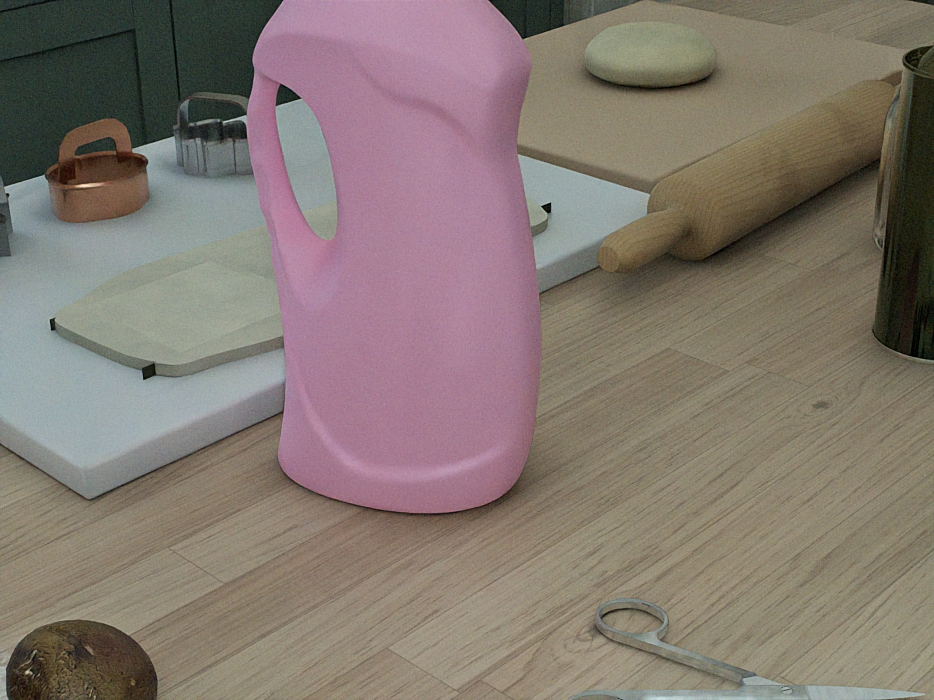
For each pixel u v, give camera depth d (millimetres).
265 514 733
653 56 1242
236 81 2683
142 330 850
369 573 689
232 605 669
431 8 639
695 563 693
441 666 631
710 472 762
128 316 866
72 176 1012
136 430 765
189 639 648
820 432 796
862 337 892
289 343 735
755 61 1323
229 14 2629
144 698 580
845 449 780
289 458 752
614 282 965
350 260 688
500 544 708
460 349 690
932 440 787
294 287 726
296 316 726
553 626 653
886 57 1329
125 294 892
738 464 769
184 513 735
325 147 1135
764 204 1000
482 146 657
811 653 635
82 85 2464
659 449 783
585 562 695
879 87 1132
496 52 649
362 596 674
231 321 858
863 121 1094
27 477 766
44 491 754
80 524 728
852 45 1363
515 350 699
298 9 658
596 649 639
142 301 883
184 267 926
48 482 761
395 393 703
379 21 636
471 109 644
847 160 1077
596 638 646
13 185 1072
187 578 688
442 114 645
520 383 708
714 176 976
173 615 663
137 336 843
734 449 782
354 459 727
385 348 695
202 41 2595
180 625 657
